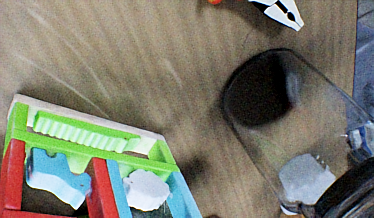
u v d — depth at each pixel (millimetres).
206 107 307
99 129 258
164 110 291
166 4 231
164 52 255
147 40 243
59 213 326
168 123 302
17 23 200
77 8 210
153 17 234
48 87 237
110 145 264
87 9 213
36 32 209
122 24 228
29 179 190
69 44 223
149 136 291
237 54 282
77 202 197
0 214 151
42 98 240
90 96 255
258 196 449
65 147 214
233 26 263
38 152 199
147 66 257
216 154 355
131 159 247
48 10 203
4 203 152
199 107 304
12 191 159
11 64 215
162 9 232
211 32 259
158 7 230
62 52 224
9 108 235
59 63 229
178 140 320
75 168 225
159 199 234
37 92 236
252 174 407
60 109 246
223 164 371
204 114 311
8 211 149
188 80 280
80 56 231
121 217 192
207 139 335
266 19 270
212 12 248
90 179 211
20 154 184
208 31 257
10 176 167
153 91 274
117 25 228
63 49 223
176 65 266
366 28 974
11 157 178
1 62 212
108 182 211
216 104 309
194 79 282
